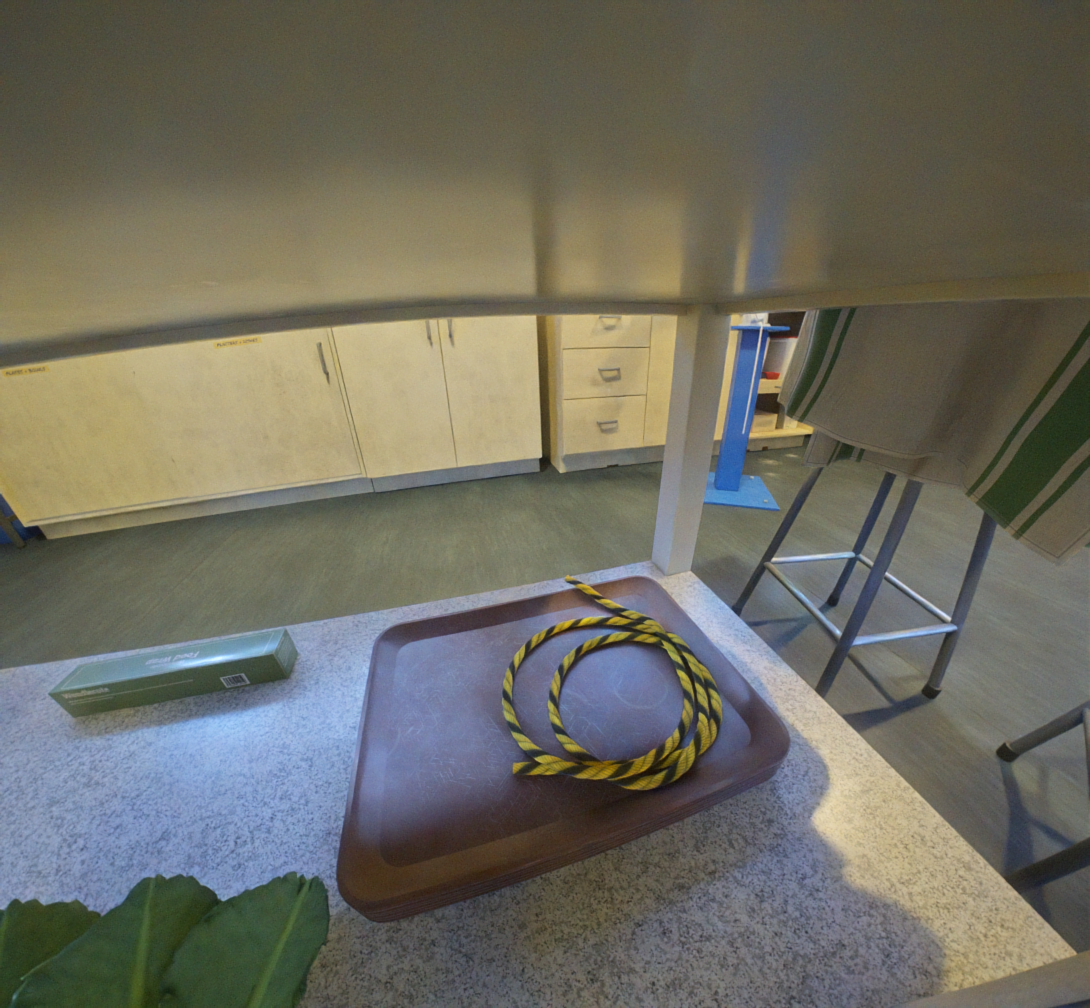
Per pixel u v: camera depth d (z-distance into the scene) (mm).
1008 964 191
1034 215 100
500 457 1780
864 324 343
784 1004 198
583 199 119
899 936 219
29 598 1007
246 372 1353
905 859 261
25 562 1228
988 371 278
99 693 395
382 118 67
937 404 302
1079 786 446
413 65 53
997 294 198
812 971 210
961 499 1462
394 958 230
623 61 55
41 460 1265
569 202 121
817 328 378
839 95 59
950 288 222
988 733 548
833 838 284
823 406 394
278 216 110
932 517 1316
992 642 731
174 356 1252
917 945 212
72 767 341
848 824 292
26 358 313
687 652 432
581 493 1651
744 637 520
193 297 211
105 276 140
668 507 631
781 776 339
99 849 275
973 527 1227
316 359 1408
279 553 1251
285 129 66
